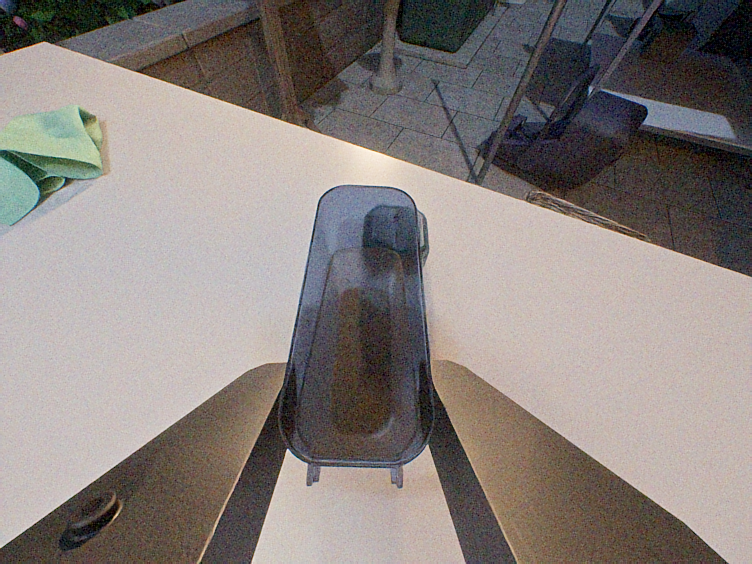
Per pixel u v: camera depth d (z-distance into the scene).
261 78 1.717
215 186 0.270
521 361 0.187
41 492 0.141
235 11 1.392
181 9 1.368
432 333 0.195
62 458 0.149
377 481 0.148
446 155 1.828
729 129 1.689
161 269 0.216
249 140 0.313
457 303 0.209
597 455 0.158
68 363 0.176
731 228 1.549
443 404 0.075
